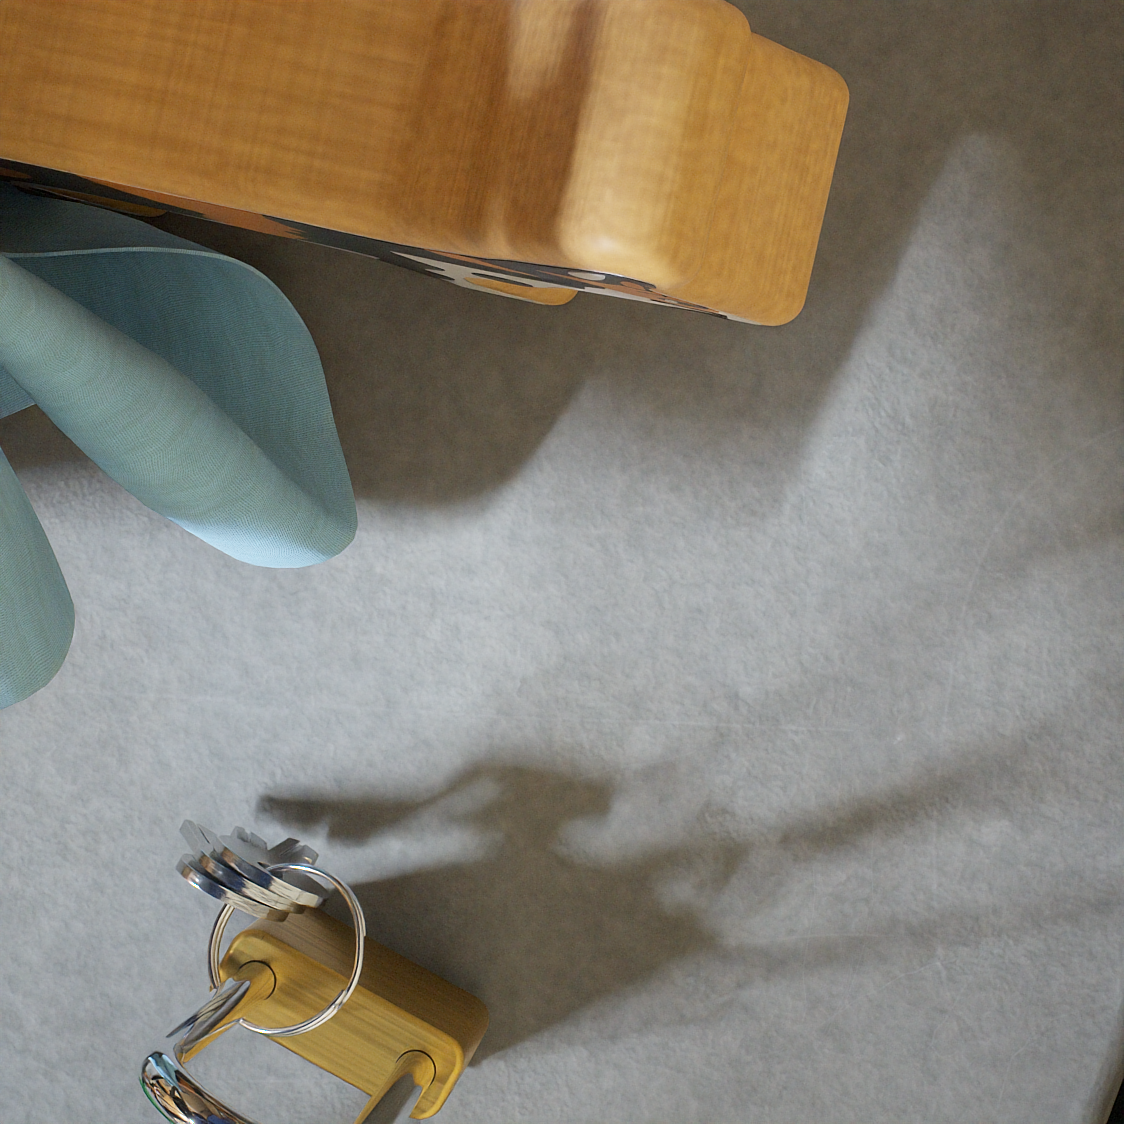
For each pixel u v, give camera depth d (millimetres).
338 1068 407
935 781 444
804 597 445
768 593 445
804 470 446
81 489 445
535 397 446
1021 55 448
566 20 336
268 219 369
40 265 441
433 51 357
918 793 444
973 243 447
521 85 340
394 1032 407
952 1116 442
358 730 444
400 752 444
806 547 445
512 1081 442
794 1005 443
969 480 446
